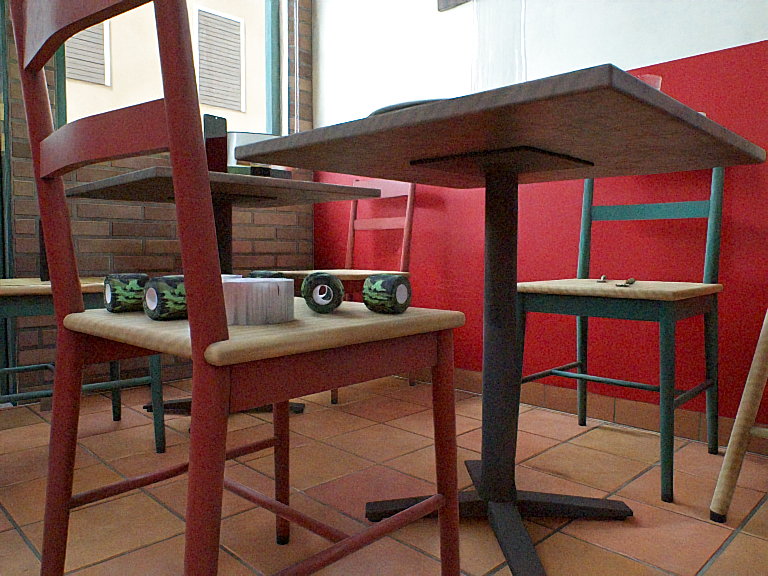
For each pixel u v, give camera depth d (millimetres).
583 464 1495
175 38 497
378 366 708
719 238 1526
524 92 698
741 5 1564
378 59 2550
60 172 695
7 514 1209
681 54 1675
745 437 1158
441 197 2326
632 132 865
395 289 770
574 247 1930
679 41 1678
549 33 1966
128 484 852
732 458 1166
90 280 1569
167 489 1332
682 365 1703
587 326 1782
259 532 1130
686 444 1659
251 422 1853
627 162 1157
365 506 1247
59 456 772
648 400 1776
